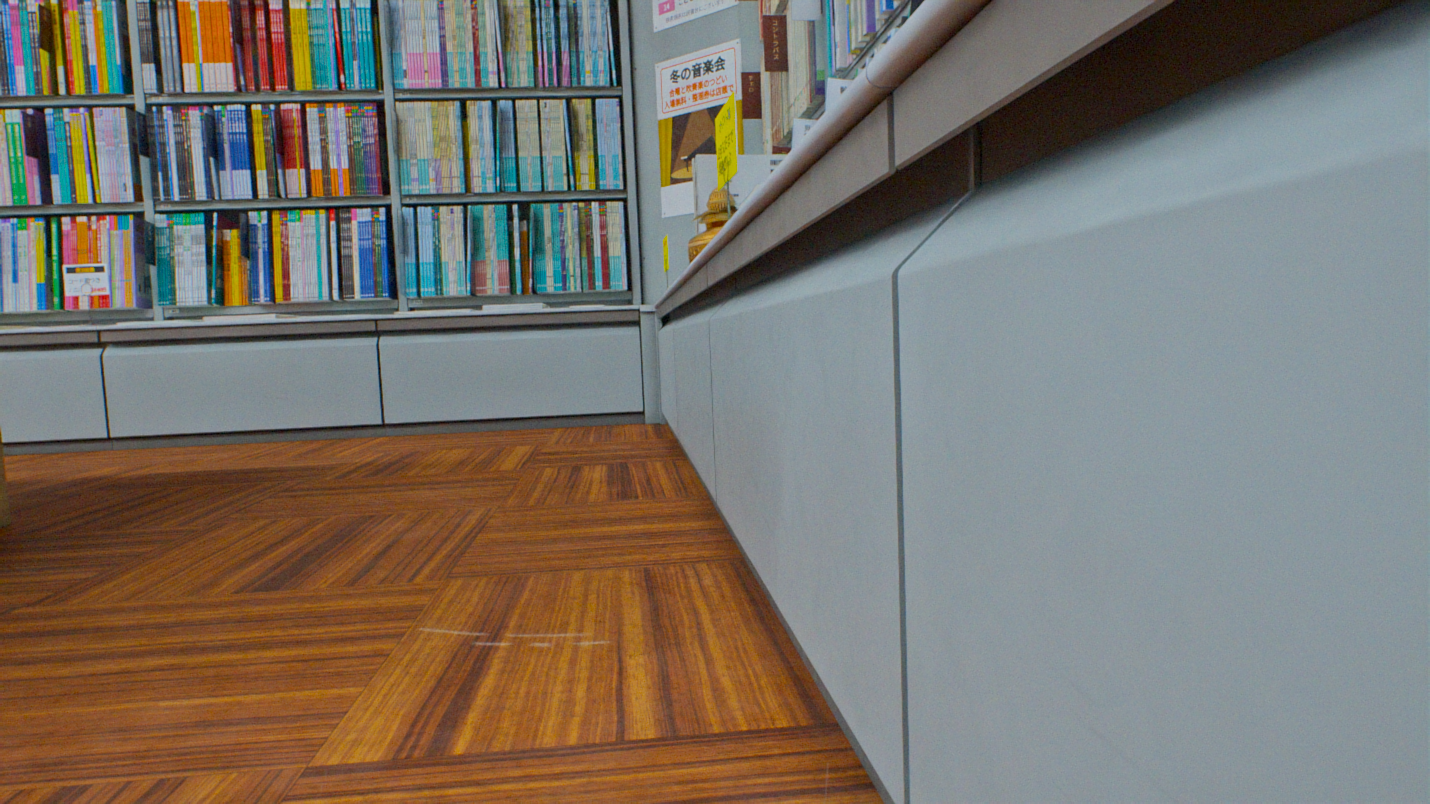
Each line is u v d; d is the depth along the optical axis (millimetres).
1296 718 158
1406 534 134
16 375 2626
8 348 2652
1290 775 160
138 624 888
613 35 3278
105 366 2650
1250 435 166
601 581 980
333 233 3006
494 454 2184
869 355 421
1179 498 189
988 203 332
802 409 585
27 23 2866
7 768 579
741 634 786
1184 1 236
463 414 2767
